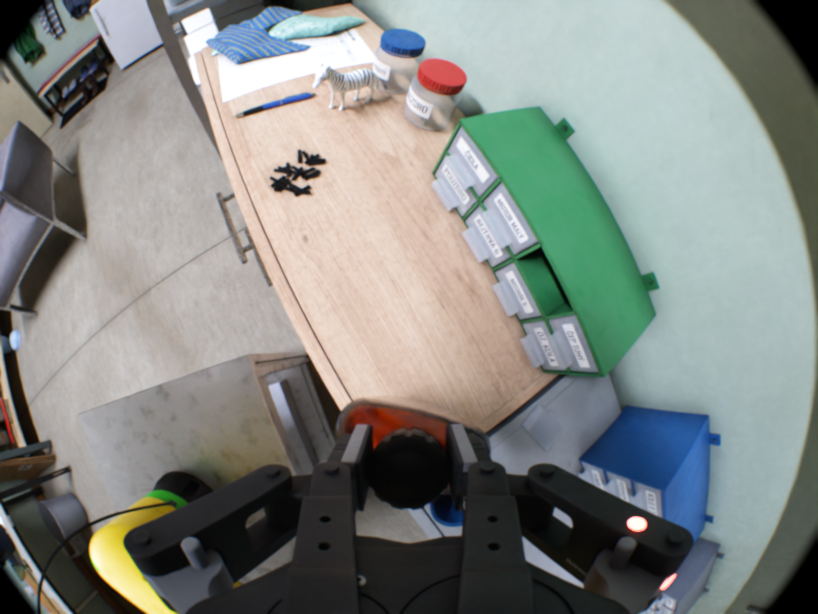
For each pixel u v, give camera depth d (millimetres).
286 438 446
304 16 383
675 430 289
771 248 116
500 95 365
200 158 1100
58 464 689
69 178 888
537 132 309
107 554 123
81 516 631
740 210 142
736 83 69
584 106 260
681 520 228
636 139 226
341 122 393
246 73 374
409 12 373
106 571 107
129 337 946
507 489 70
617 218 313
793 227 79
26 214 458
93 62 742
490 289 401
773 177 84
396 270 379
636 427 364
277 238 355
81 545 555
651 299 314
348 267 368
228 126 358
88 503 716
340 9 437
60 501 538
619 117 228
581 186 310
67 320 849
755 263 144
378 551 50
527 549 364
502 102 372
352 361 355
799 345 93
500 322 398
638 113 202
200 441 378
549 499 66
